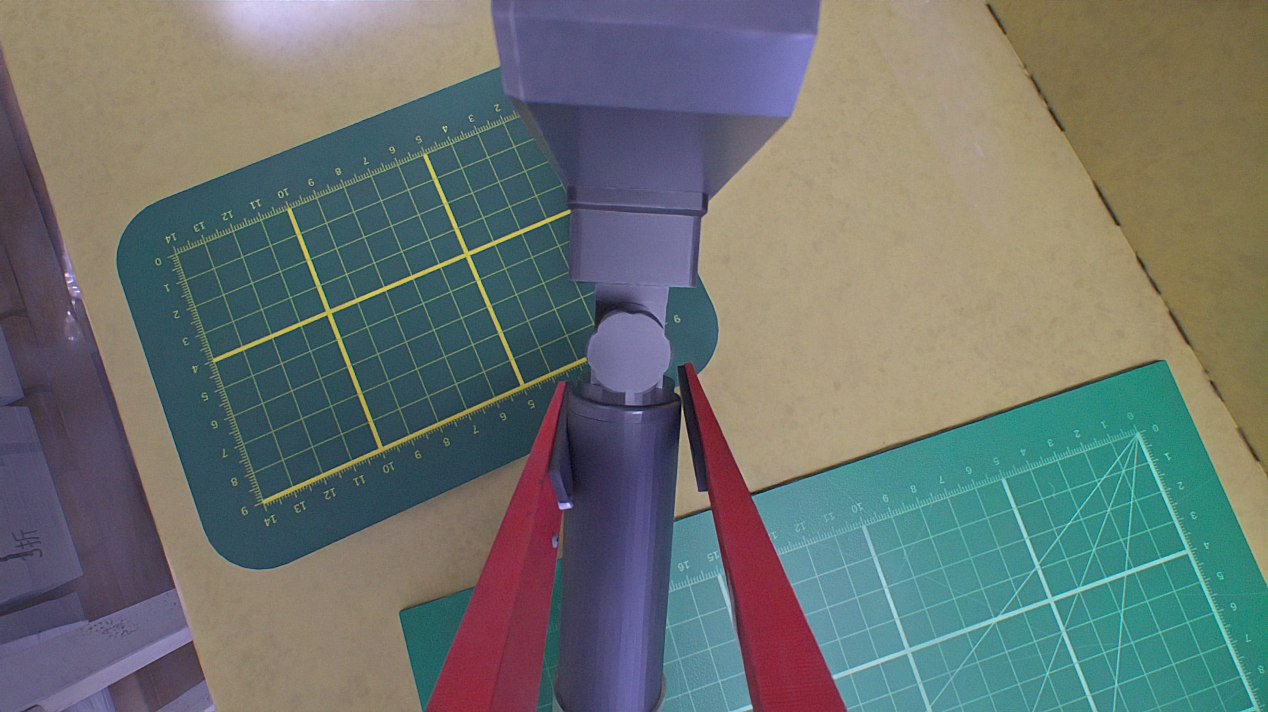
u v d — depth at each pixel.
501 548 0.072
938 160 0.167
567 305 0.156
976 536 0.150
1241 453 0.157
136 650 0.325
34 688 0.272
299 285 0.155
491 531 0.149
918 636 0.146
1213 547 0.151
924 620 0.146
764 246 0.162
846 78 0.171
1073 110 0.164
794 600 0.057
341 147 0.161
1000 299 0.162
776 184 0.165
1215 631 0.147
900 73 0.171
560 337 0.155
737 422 0.155
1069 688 0.144
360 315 0.154
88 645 0.307
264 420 0.150
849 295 0.161
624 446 0.093
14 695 0.264
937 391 0.157
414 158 0.161
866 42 0.173
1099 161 0.163
